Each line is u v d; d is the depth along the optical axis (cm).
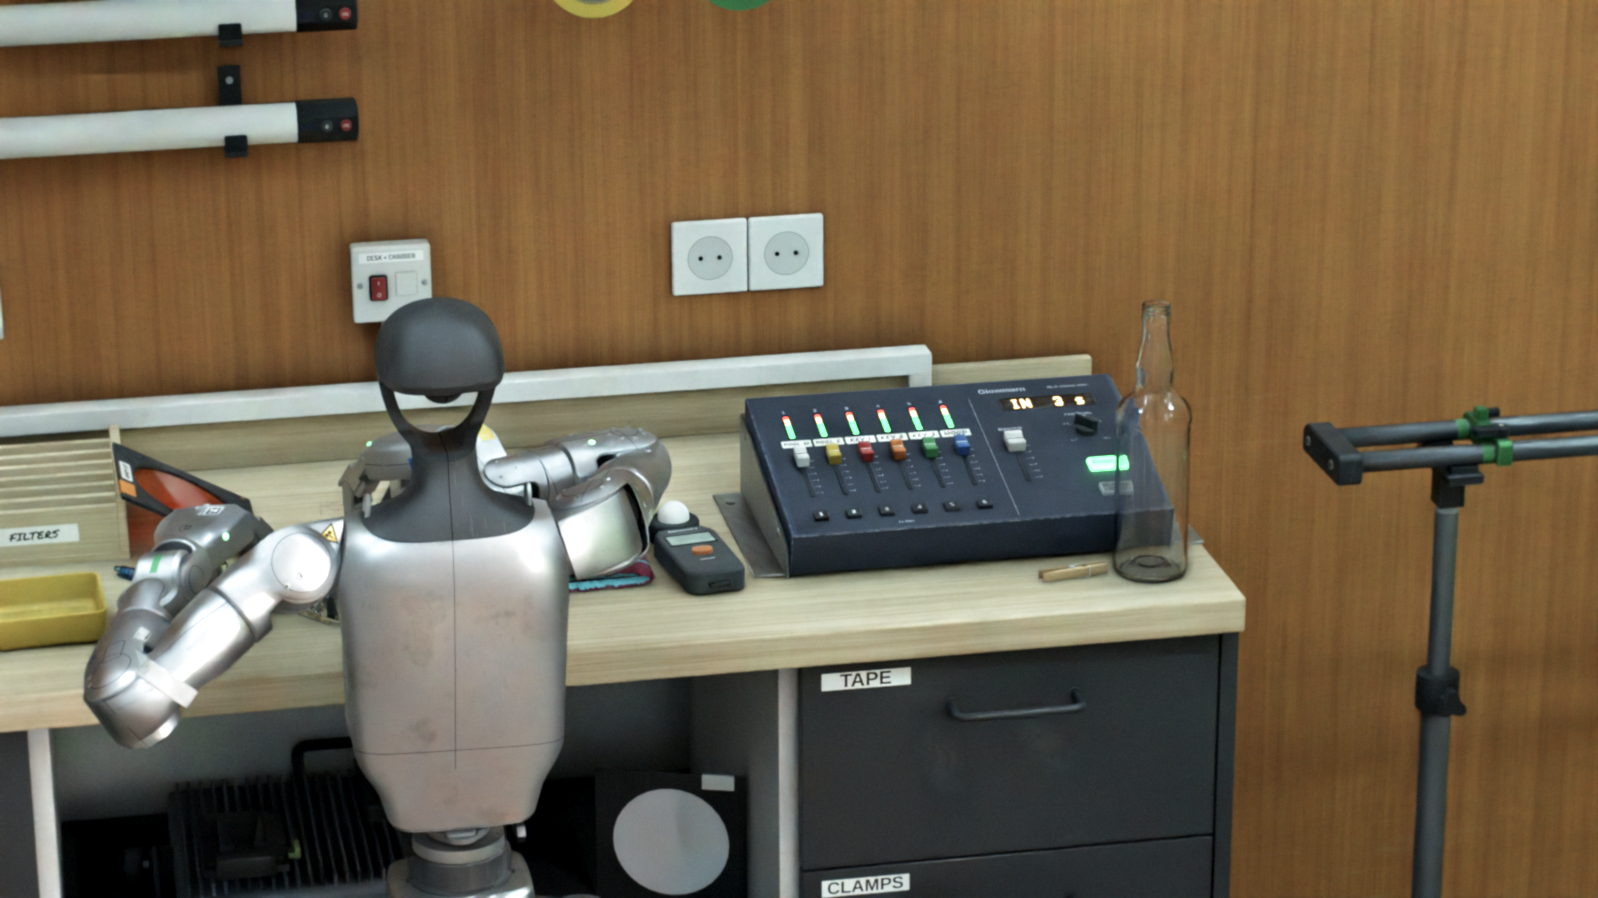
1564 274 451.3
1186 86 435.3
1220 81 435.8
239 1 404.6
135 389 424.6
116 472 402.4
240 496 414.7
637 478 358.7
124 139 406.3
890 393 415.2
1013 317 440.6
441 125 421.2
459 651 346.8
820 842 390.8
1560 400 456.5
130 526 409.9
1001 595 389.4
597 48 421.6
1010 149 433.9
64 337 421.3
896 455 403.5
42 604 387.6
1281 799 467.1
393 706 347.8
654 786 408.9
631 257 430.0
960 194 434.6
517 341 430.8
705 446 431.6
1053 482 401.4
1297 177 441.3
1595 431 458.6
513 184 424.8
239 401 422.1
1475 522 459.7
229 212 420.1
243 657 376.2
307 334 426.1
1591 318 453.7
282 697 373.0
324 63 416.7
